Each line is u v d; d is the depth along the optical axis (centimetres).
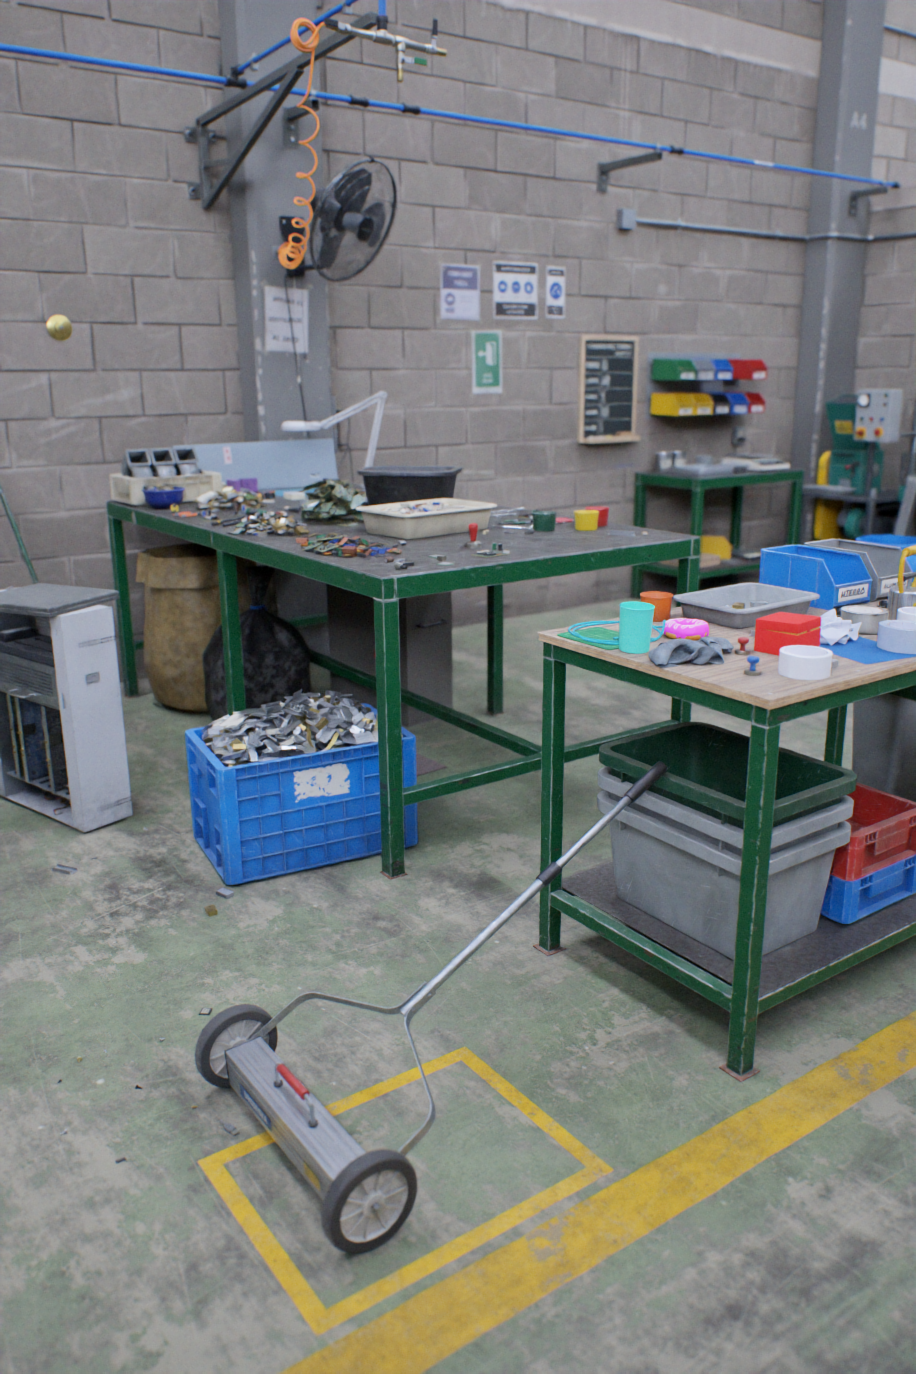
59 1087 221.5
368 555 322.4
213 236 491.8
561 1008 248.2
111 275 470.6
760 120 670.7
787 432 750.5
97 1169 198.5
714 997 225.8
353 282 536.9
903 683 225.4
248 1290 172.0
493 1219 186.2
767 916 232.3
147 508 439.5
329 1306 169.0
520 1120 211.1
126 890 306.3
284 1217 187.0
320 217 470.2
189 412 503.5
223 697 422.9
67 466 477.8
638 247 636.8
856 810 273.4
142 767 402.3
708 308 680.4
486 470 609.1
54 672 332.9
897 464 733.1
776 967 232.0
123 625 479.4
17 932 283.4
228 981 260.1
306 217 493.3
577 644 241.0
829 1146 203.3
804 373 736.6
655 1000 251.2
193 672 452.2
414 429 576.0
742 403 680.8
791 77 677.5
